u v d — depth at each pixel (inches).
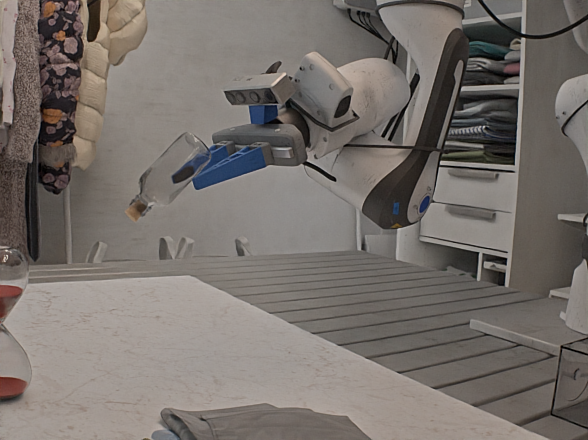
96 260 90.88
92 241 100.13
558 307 41.24
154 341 32.14
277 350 31.97
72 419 22.02
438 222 110.25
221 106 110.18
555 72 93.30
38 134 73.80
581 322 34.95
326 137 28.07
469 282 52.08
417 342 34.53
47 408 22.72
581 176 100.08
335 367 29.81
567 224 94.35
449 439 22.21
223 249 113.54
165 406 24.03
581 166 99.79
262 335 34.45
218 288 45.63
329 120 27.41
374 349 33.00
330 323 37.74
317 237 124.67
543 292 97.40
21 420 21.41
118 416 22.71
